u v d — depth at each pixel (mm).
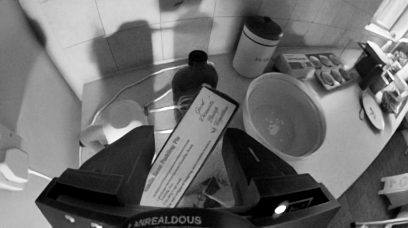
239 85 526
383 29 941
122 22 362
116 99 460
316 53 694
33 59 262
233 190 104
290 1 439
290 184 69
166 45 484
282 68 525
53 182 62
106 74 490
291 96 449
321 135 358
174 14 398
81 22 308
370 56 575
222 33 509
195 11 409
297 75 514
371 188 1268
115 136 230
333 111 529
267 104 471
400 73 929
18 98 208
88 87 470
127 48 440
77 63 403
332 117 515
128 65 497
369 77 566
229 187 371
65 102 422
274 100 469
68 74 426
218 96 132
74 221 51
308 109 419
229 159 120
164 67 531
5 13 139
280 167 93
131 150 101
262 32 393
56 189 61
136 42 435
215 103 130
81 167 79
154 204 115
